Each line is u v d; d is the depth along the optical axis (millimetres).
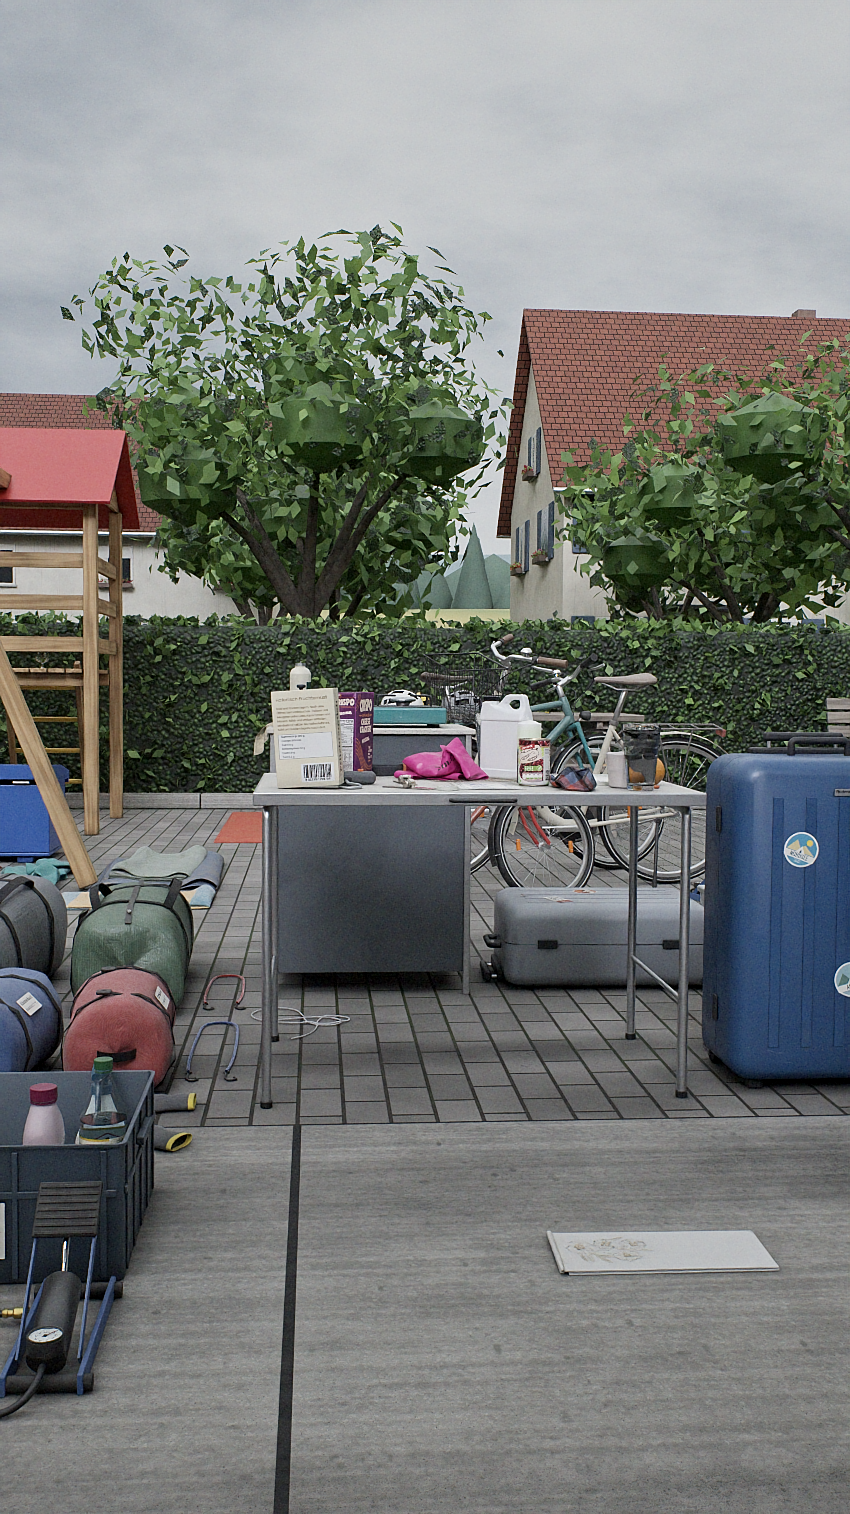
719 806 3243
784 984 3136
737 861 3128
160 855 6757
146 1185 2412
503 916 4231
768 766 3116
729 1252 2247
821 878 3130
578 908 4184
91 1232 1954
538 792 3006
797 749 3367
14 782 6912
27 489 8031
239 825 8778
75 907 5565
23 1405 1748
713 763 3337
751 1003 3132
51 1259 2124
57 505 8098
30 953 3950
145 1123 2341
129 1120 2520
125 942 3738
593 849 5909
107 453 8404
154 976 3304
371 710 3387
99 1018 3015
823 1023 3148
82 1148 2119
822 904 3133
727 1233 2326
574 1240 2290
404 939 4101
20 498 7951
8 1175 2112
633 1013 3614
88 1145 2116
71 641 8176
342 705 3265
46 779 6026
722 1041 3211
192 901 5629
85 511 8113
